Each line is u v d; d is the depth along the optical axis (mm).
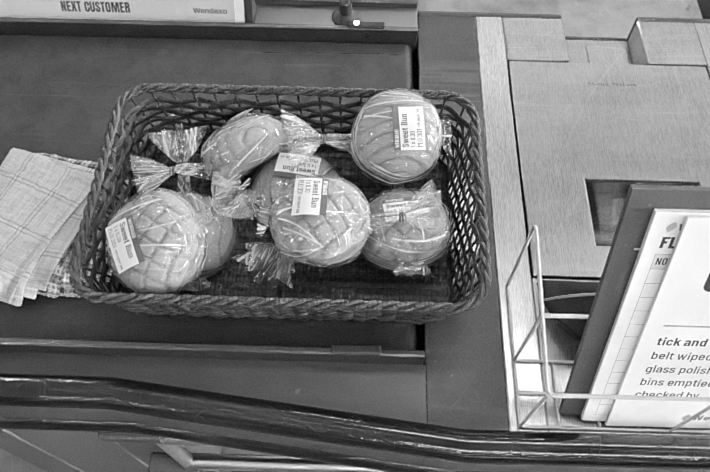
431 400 685
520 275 758
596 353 616
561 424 674
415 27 920
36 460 1132
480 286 647
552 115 876
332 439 648
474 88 899
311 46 935
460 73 912
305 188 668
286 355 691
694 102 889
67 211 757
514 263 765
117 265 645
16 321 725
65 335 717
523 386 693
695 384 626
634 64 972
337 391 689
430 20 963
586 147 850
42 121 864
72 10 929
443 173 818
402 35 926
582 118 874
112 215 724
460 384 694
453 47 937
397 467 729
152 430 747
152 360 704
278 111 791
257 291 737
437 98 772
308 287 742
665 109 883
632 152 846
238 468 998
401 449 643
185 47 932
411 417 676
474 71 914
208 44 935
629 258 546
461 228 738
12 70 909
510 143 852
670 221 516
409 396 687
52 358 704
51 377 672
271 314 696
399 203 706
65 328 721
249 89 771
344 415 655
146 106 790
